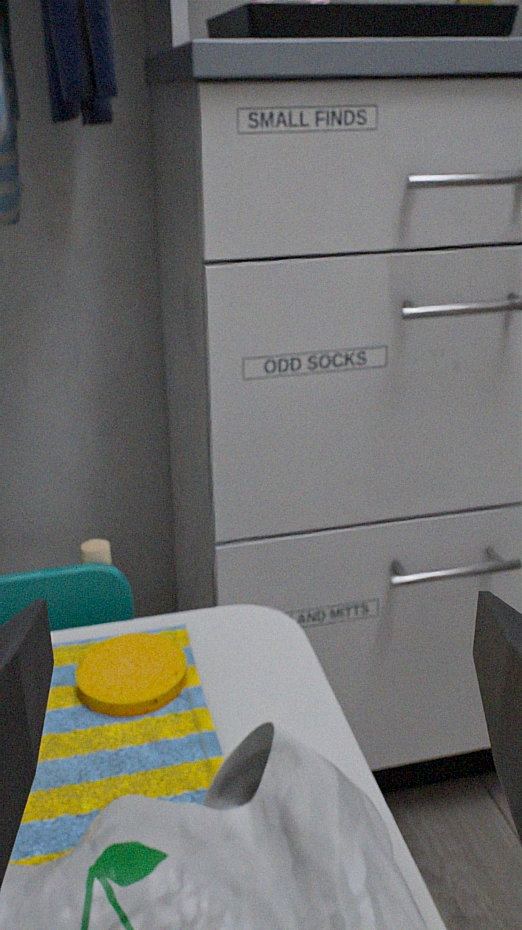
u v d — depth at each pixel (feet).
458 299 3.093
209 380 2.973
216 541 3.171
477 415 3.264
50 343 4.163
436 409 3.214
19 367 4.165
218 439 3.045
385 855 1.386
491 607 0.387
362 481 3.236
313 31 2.735
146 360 4.302
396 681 3.576
